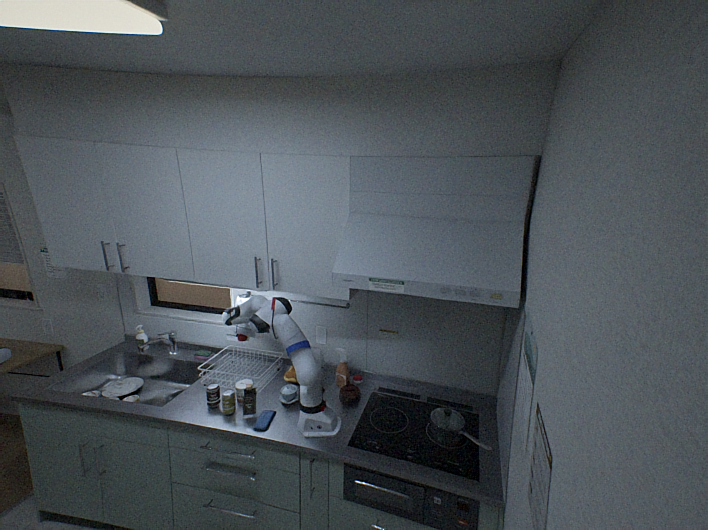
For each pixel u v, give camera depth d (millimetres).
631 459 509
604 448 594
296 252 1954
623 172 631
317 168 1798
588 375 678
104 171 2139
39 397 2320
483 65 1512
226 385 2310
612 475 564
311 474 1891
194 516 2254
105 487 2385
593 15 1055
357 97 1692
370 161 1698
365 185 1734
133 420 2191
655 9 642
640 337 501
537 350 1128
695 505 386
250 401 2073
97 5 922
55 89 2112
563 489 800
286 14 1007
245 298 2265
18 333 3203
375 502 1868
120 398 2599
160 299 2927
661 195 495
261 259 2025
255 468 2042
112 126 2083
